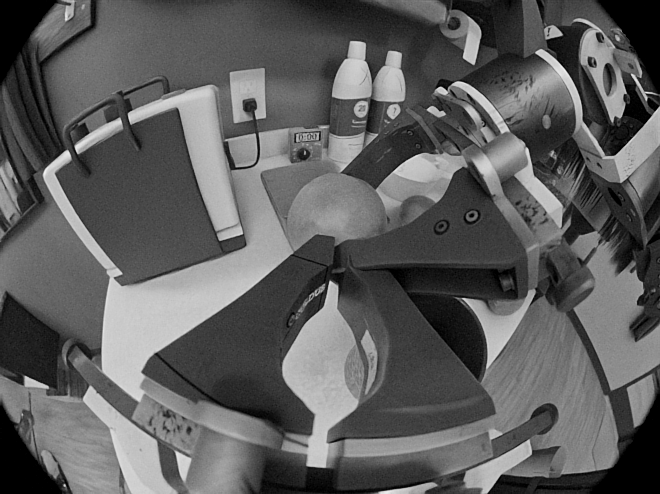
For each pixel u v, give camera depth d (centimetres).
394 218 32.1
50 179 5.6
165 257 18.8
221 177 17.3
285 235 27.8
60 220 20.7
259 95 33.6
